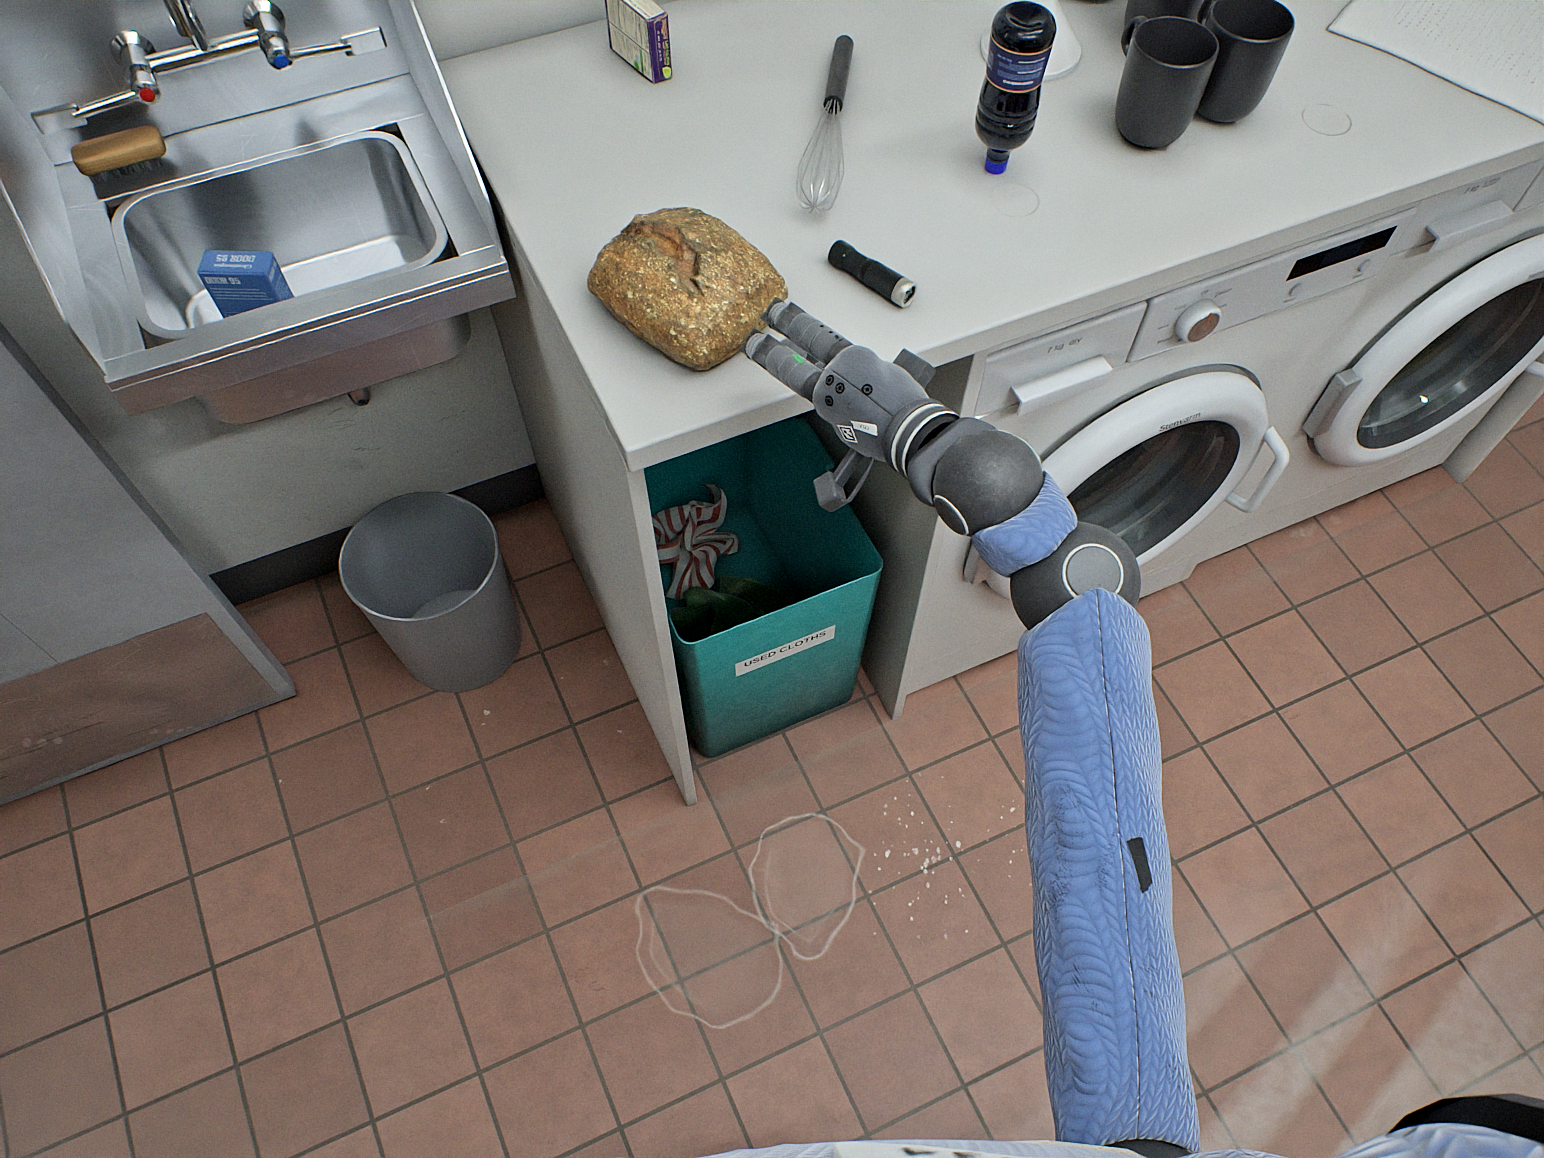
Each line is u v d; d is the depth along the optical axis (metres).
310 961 1.707
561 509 1.891
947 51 1.276
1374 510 2.138
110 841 1.786
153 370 1.117
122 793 1.823
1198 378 1.400
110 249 1.189
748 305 1.021
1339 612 2.032
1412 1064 1.673
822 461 1.633
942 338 1.074
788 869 1.789
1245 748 1.904
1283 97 1.253
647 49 1.205
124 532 1.446
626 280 1.010
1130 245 1.138
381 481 1.894
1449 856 1.824
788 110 1.223
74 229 1.202
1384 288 1.484
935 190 1.169
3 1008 1.666
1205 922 1.765
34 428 1.264
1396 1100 1.649
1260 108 1.243
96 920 1.728
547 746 1.877
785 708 1.822
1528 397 1.962
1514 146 1.224
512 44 1.265
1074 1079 0.702
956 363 1.180
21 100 1.178
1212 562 2.075
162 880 1.759
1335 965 1.738
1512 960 1.748
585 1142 1.599
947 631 1.759
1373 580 2.065
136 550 1.480
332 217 1.341
